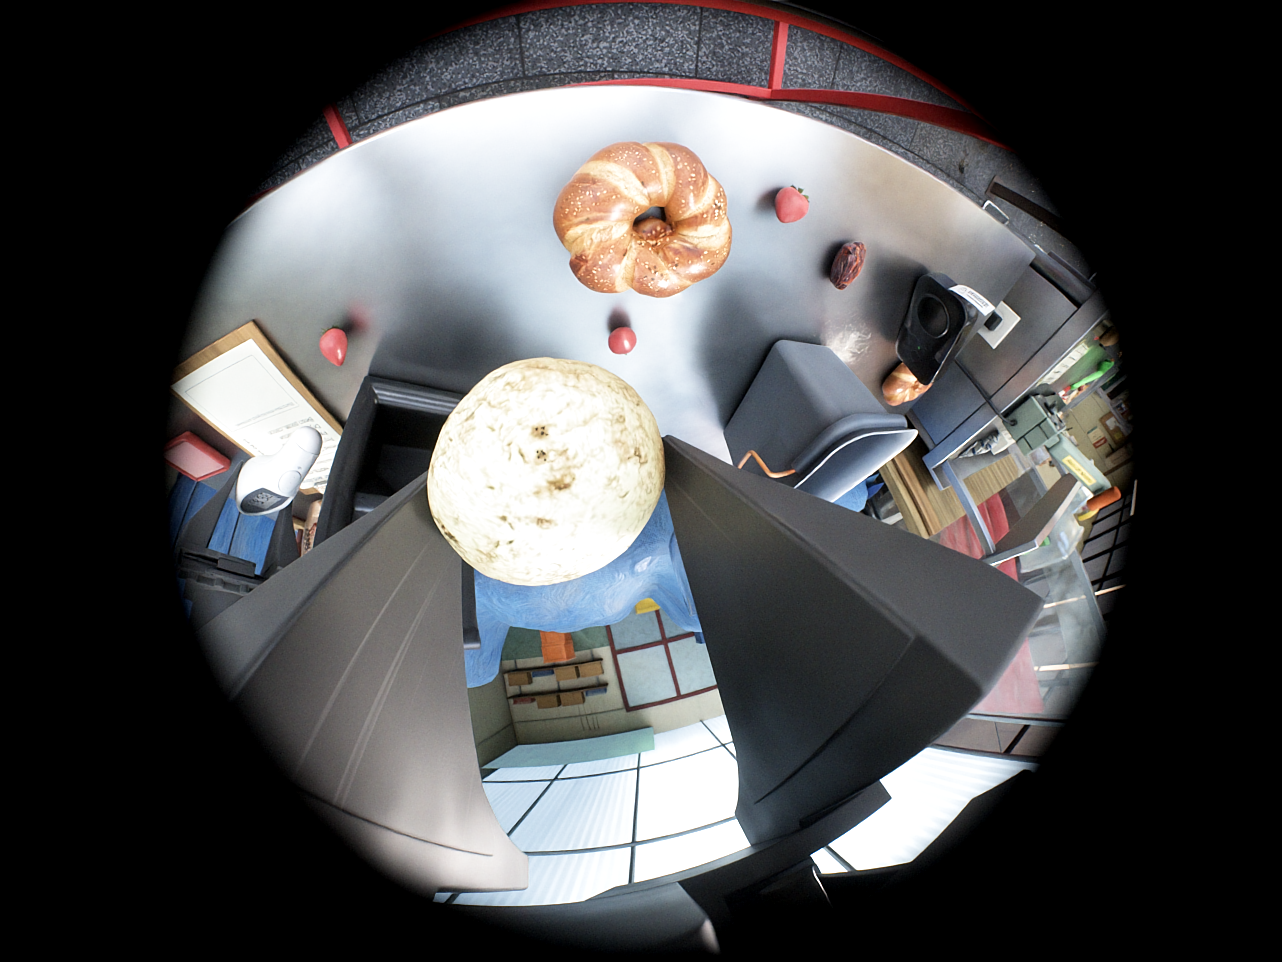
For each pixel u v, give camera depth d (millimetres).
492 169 107
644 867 923
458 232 132
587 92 84
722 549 53
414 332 177
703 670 4540
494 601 557
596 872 898
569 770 2808
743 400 347
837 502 653
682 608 695
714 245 157
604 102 90
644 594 990
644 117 101
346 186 78
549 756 3076
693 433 399
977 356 399
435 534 55
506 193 122
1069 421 2806
